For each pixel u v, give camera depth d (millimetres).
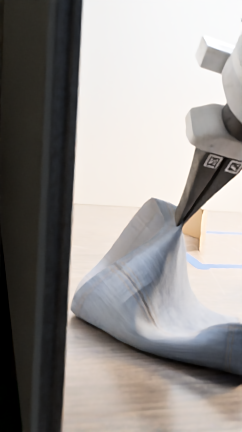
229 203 1852
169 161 1767
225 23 1758
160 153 1754
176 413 498
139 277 665
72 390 522
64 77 360
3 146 1194
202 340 591
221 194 1838
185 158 1782
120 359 601
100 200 1717
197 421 488
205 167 616
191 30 1728
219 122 577
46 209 364
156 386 546
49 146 359
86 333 666
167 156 1763
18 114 643
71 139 362
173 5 1700
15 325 580
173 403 516
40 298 371
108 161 1707
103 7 1637
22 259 505
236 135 569
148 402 513
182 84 1744
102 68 1662
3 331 1631
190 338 602
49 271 370
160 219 747
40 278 369
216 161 609
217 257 1147
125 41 1671
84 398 509
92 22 1634
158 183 1766
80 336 655
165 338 612
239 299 866
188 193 661
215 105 589
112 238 1235
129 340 625
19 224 564
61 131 364
